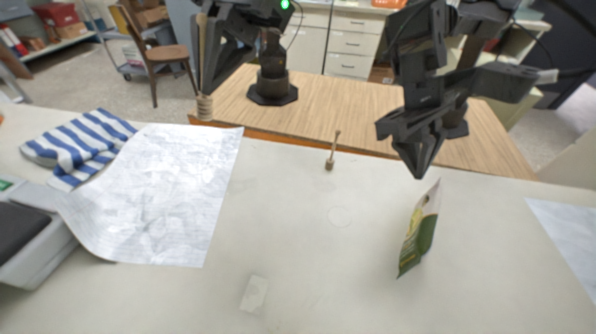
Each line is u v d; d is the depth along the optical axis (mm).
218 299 316
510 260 373
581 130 2319
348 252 372
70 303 304
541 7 1963
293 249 371
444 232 405
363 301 322
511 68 210
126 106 2260
